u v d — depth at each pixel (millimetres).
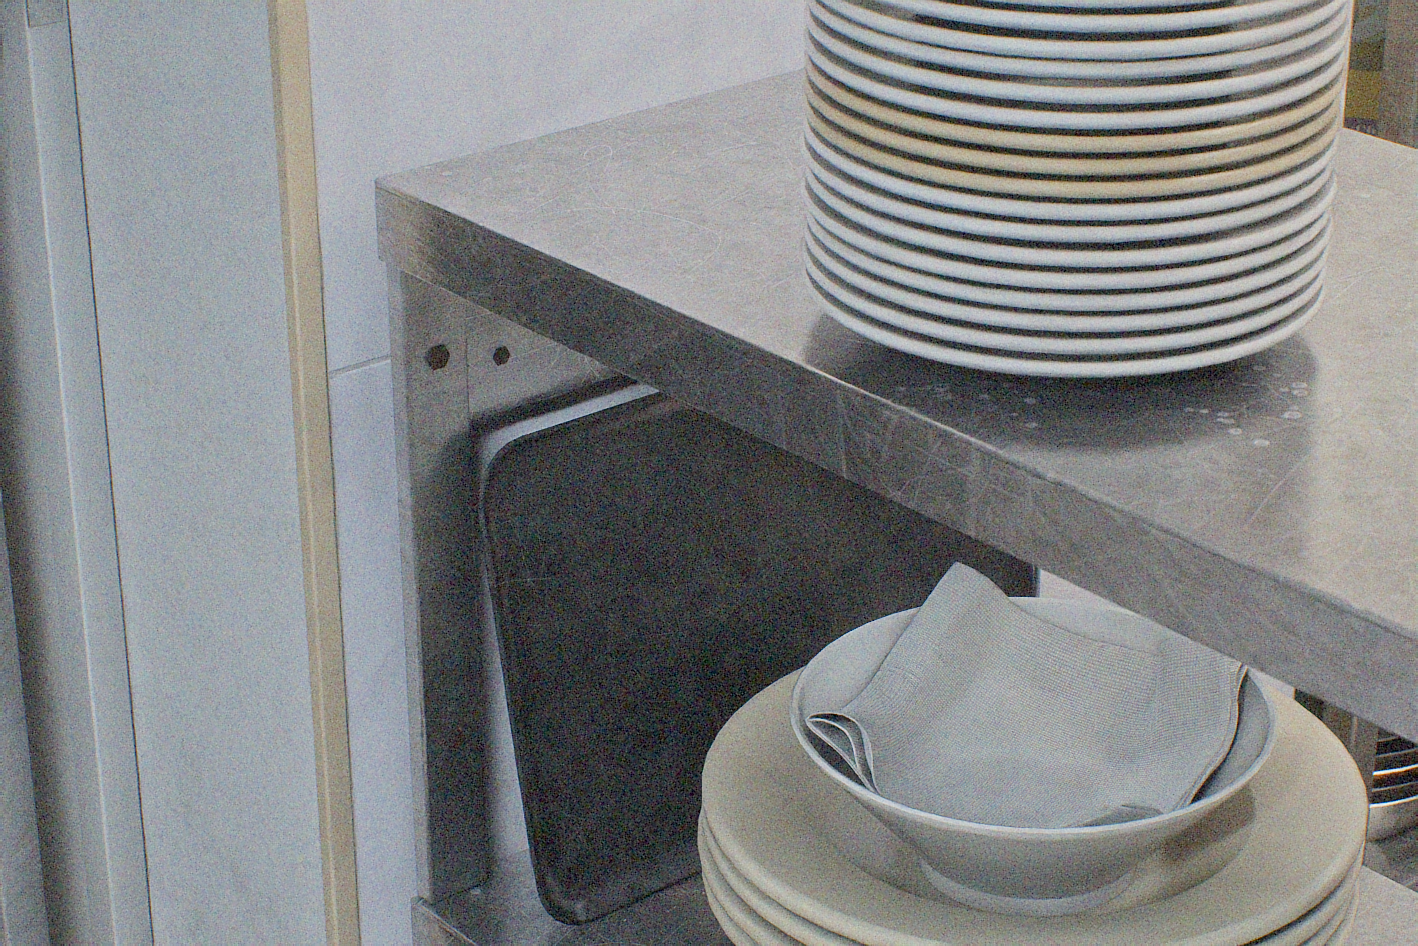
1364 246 1316
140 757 1682
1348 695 1020
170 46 1443
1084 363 1143
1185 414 1151
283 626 1512
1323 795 1456
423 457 1457
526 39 1455
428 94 1428
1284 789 1470
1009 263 1169
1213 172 1126
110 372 1583
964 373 1189
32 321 1580
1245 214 1136
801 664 1628
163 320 1523
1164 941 1339
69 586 1633
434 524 1475
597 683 1543
